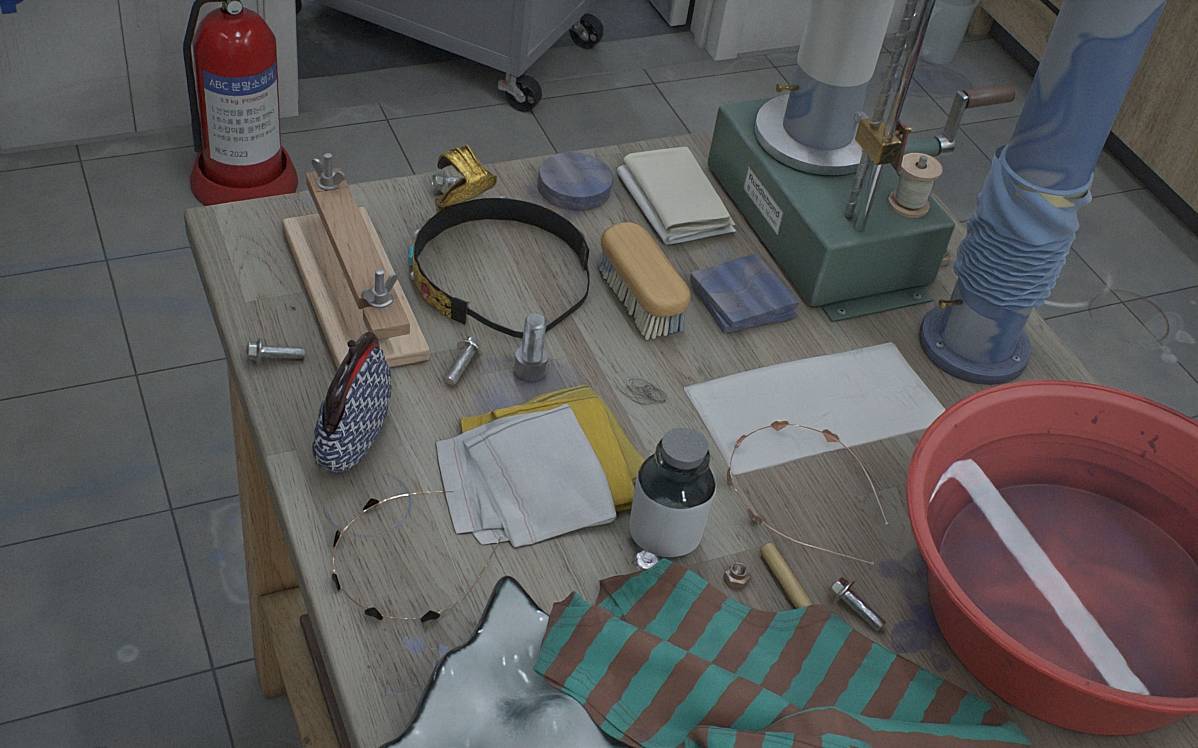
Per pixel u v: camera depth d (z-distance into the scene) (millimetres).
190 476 2251
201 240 1439
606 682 1086
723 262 1506
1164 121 2925
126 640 2030
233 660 2026
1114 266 2895
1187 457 1245
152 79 2775
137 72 2753
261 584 1808
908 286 1498
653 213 1529
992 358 1416
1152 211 3045
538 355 1336
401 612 1151
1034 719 1146
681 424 1333
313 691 1731
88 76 2720
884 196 1476
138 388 2371
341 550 1188
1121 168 3146
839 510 1279
